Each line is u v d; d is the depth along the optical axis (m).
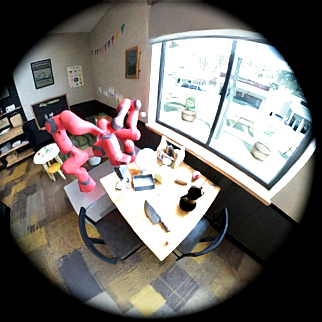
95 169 1.150
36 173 1.657
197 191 0.619
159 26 0.644
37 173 1.663
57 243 0.865
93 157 1.901
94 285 0.615
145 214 0.711
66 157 2.139
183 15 0.460
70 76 2.091
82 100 2.722
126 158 0.625
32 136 2.034
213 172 0.992
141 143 1.824
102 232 0.782
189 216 0.705
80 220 0.606
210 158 0.978
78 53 1.853
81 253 0.864
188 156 1.172
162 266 0.872
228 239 1.056
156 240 0.572
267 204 0.587
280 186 0.517
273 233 0.564
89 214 1.159
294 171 0.413
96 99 2.846
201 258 0.919
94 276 0.694
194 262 0.890
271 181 0.635
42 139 2.357
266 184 0.677
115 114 2.176
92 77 2.521
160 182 0.942
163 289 0.663
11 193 1.139
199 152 1.042
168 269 0.843
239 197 0.829
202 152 1.045
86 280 0.636
